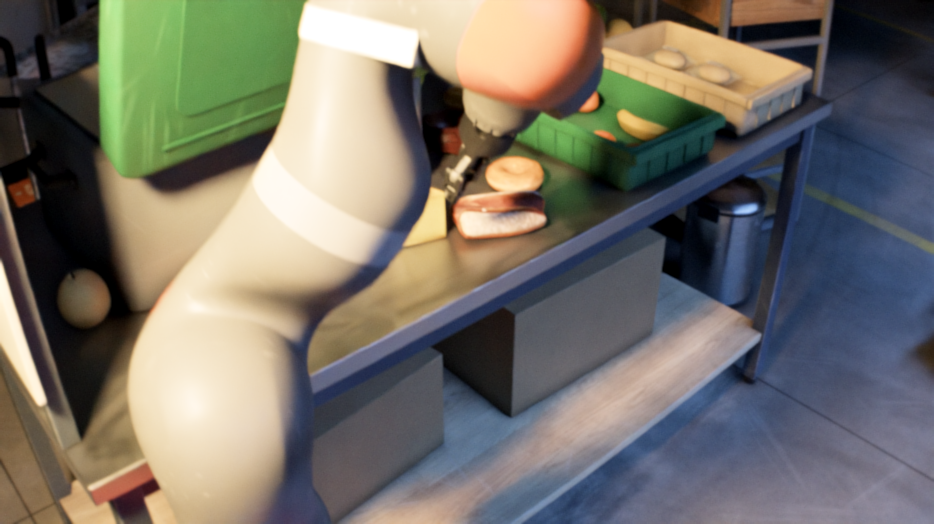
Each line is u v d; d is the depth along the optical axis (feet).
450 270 4.603
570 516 6.846
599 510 6.888
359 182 2.225
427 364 6.137
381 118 2.230
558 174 5.462
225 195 4.369
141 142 3.585
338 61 2.177
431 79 6.772
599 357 7.347
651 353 7.545
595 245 5.263
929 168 11.899
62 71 6.885
